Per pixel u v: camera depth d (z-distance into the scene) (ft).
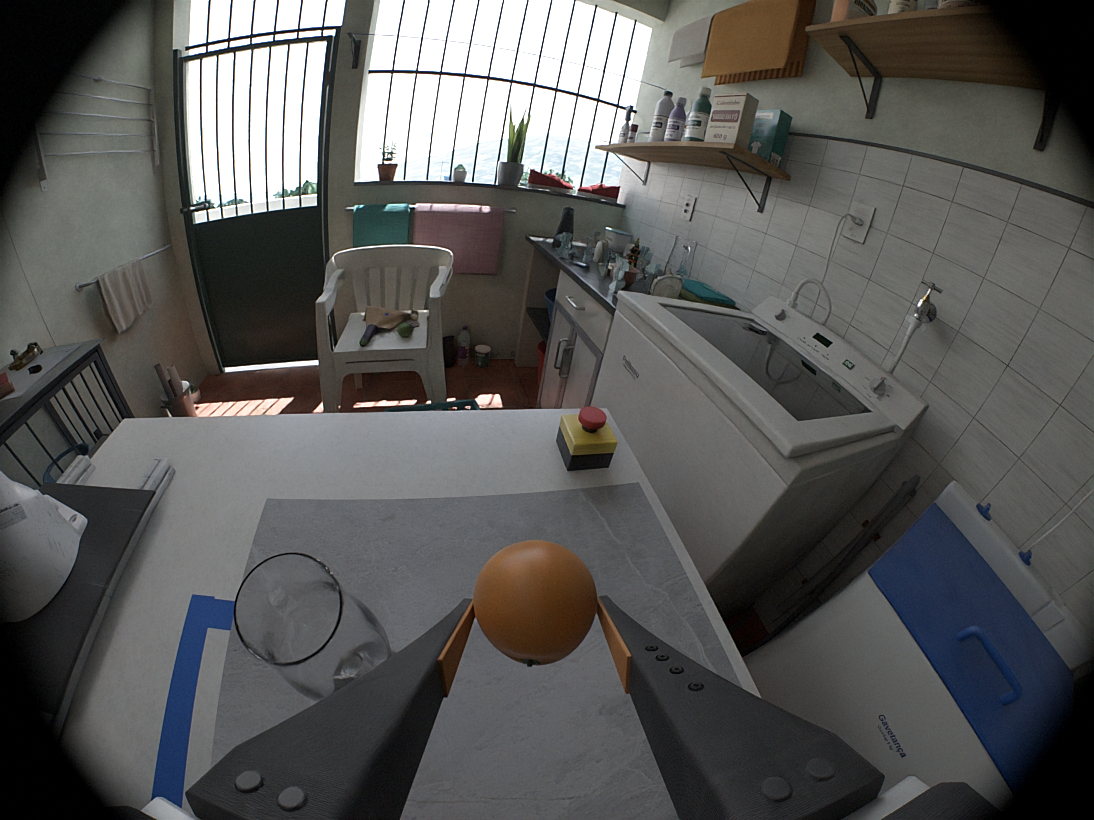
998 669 0.569
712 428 1.827
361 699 0.167
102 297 2.196
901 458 2.151
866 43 1.178
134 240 2.686
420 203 5.243
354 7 2.602
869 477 2.041
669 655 0.247
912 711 0.691
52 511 0.458
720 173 3.845
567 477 1.671
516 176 5.377
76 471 0.751
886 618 0.950
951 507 1.431
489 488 1.533
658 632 1.093
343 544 1.143
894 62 1.183
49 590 0.359
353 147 4.199
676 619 1.141
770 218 3.280
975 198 1.178
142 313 3.093
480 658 0.937
